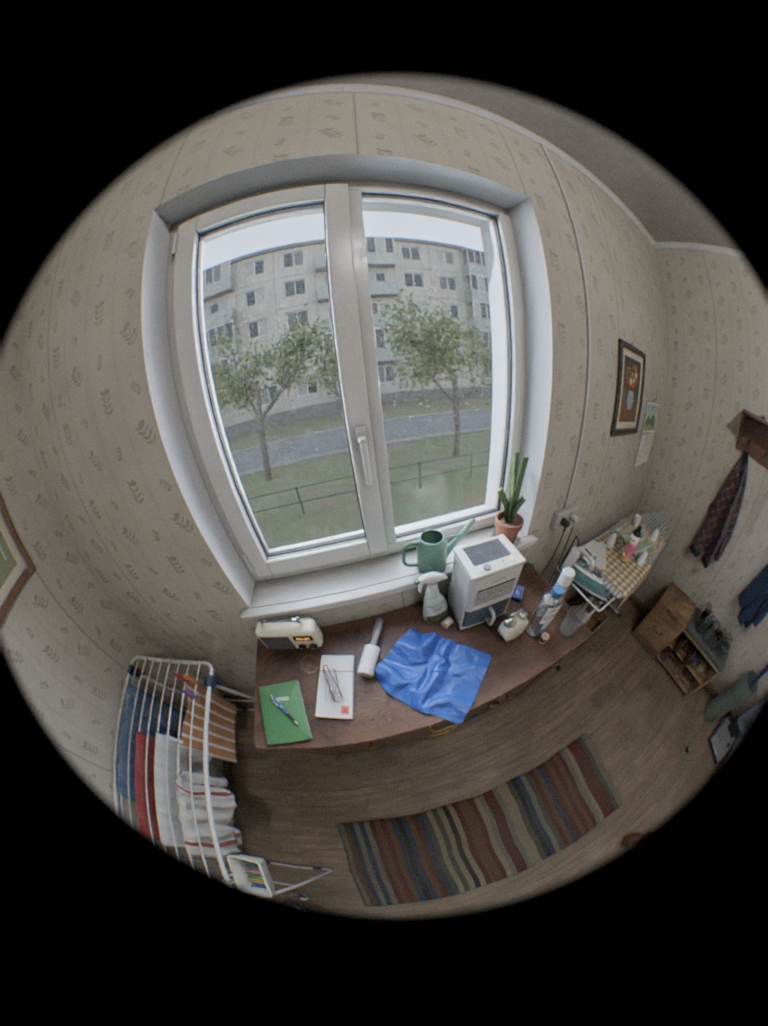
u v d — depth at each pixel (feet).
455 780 2.097
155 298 0.822
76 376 0.577
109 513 1.252
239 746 2.396
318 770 2.315
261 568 2.437
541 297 1.619
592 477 2.920
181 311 1.063
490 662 2.033
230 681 3.008
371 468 2.271
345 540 2.685
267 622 2.103
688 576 2.597
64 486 0.842
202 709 1.503
